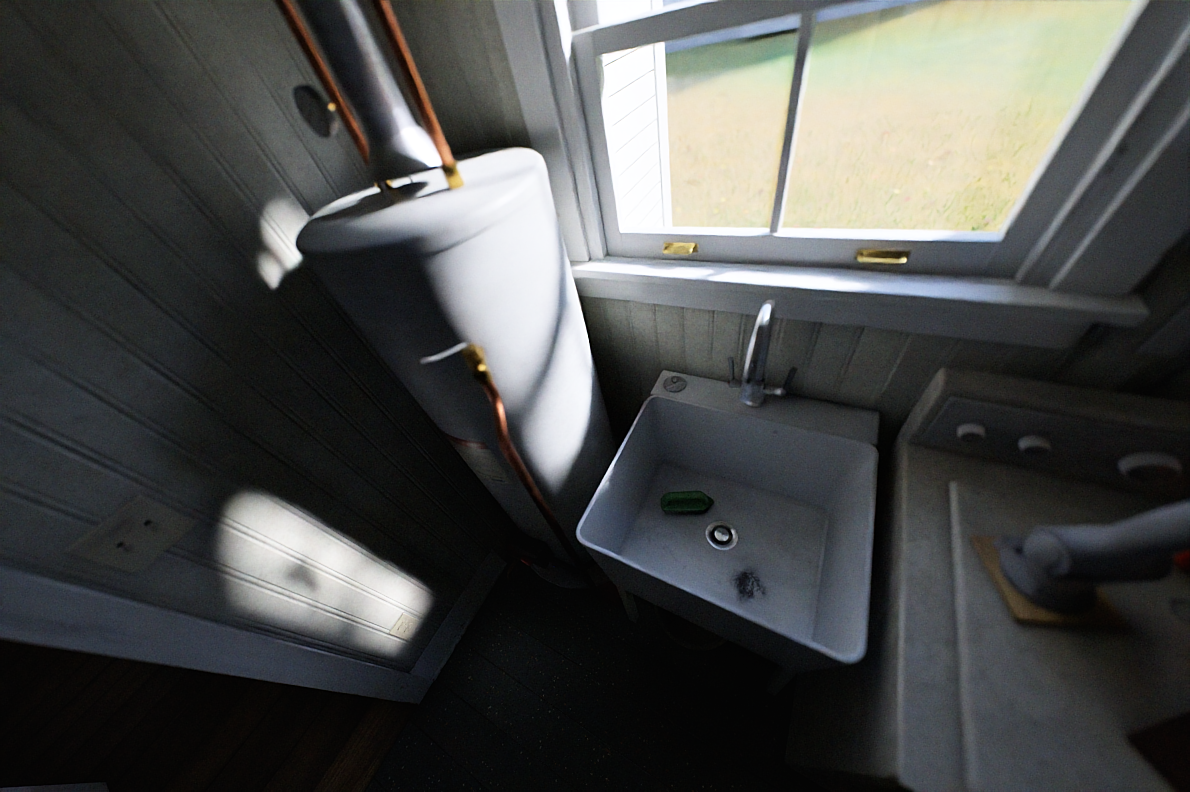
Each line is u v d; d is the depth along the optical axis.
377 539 1.154
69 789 1.389
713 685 1.335
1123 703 0.500
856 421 0.927
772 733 1.225
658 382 1.149
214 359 0.736
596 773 1.243
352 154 0.861
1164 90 0.448
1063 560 0.512
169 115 0.620
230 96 0.675
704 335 1.020
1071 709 0.506
